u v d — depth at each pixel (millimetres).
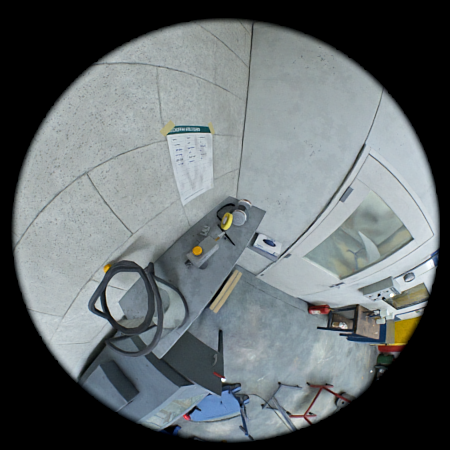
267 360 762
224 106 248
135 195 214
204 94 162
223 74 123
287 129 317
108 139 83
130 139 124
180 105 150
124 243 234
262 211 628
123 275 254
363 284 431
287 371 550
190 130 232
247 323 1217
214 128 298
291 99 190
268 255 837
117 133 91
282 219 721
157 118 138
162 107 123
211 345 969
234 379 566
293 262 917
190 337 518
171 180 297
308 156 352
